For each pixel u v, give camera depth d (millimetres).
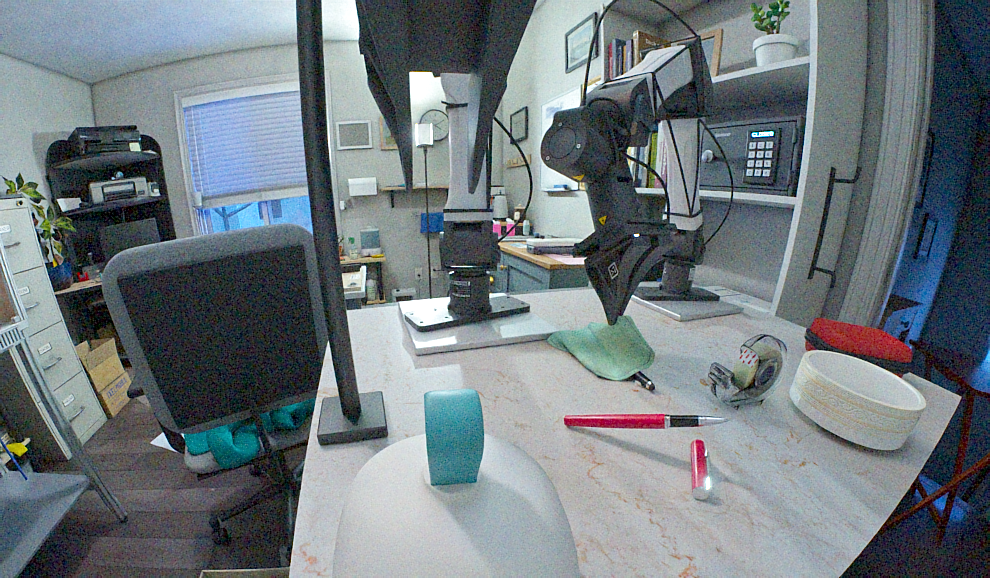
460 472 103
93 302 1723
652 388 315
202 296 532
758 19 504
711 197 790
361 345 454
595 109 324
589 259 372
